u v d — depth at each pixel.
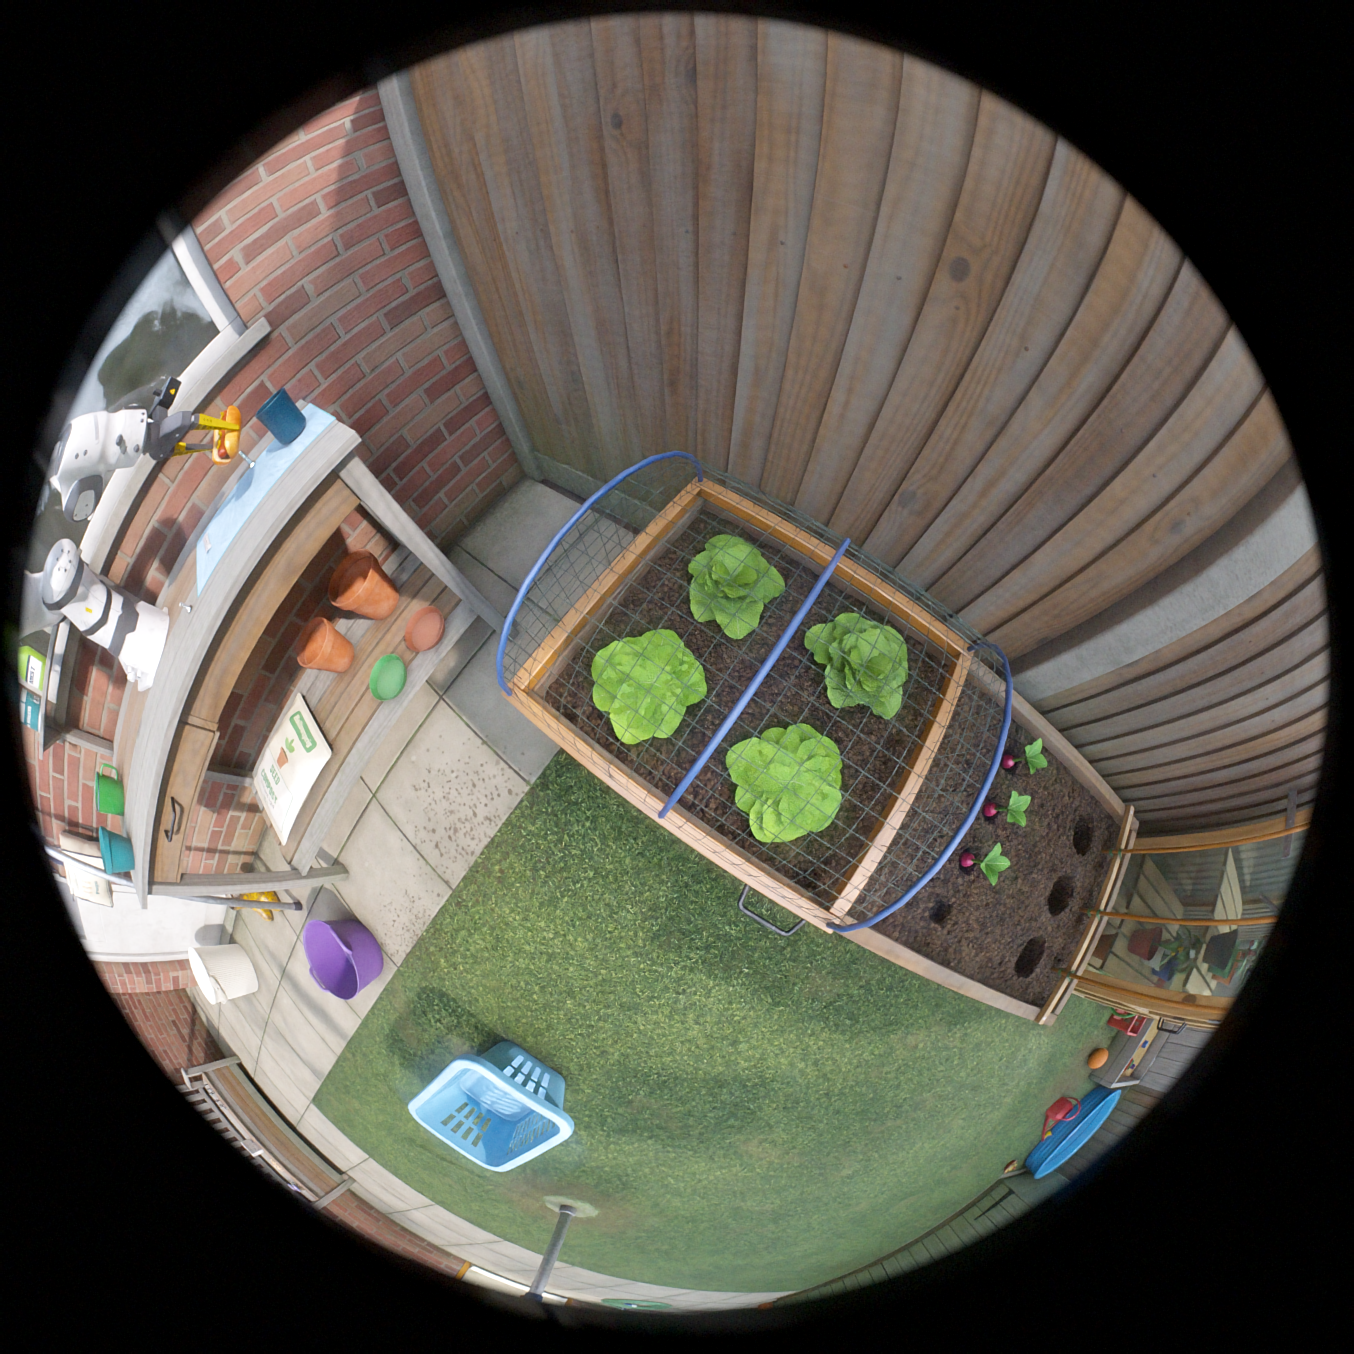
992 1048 0.623
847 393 0.488
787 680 0.707
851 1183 0.416
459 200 0.347
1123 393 0.165
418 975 0.834
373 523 0.973
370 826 1.001
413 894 0.932
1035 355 0.236
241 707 0.758
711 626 0.745
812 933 0.888
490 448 1.205
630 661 0.689
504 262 0.528
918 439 0.477
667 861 0.976
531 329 0.712
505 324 0.735
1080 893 0.501
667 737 0.681
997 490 0.438
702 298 0.464
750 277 0.389
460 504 1.253
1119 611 0.371
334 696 0.916
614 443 0.992
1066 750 0.589
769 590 0.727
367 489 0.502
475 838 0.999
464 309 0.682
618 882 0.959
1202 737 0.270
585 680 0.718
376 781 1.052
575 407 0.928
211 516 0.408
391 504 0.566
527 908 0.932
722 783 0.650
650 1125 0.651
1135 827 0.490
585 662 0.732
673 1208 0.426
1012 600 0.567
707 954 0.883
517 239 0.454
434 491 1.116
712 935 0.902
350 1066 0.616
